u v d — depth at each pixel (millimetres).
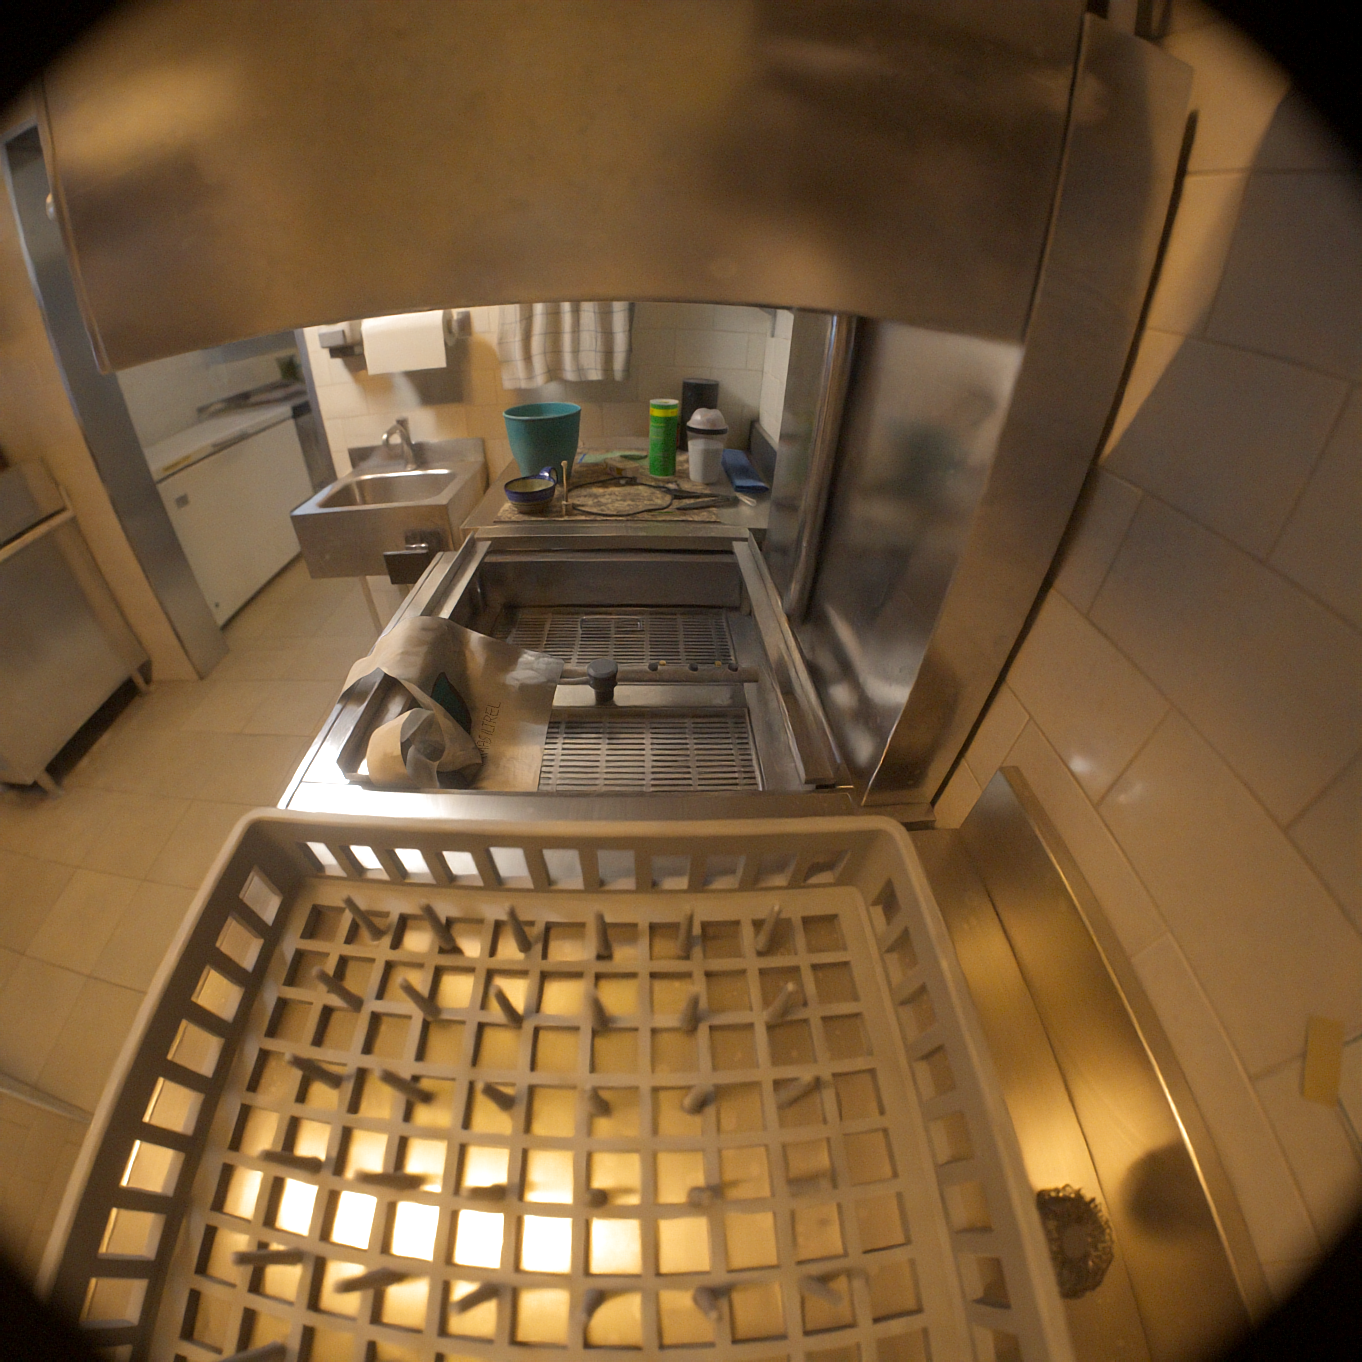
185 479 1896
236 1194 215
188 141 163
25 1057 758
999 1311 155
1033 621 399
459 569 851
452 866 429
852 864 386
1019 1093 285
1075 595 348
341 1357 159
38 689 1306
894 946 347
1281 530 184
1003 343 275
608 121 189
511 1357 170
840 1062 305
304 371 1260
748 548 936
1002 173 196
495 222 218
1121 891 292
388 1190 231
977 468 322
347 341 1162
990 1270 202
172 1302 150
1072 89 163
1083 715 342
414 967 357
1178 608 256
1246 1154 156
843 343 492
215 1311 159
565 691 820
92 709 1551
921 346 375
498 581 980
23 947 969
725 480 1246
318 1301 180
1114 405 288
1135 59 142
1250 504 200
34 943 988
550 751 737
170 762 1591
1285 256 144
